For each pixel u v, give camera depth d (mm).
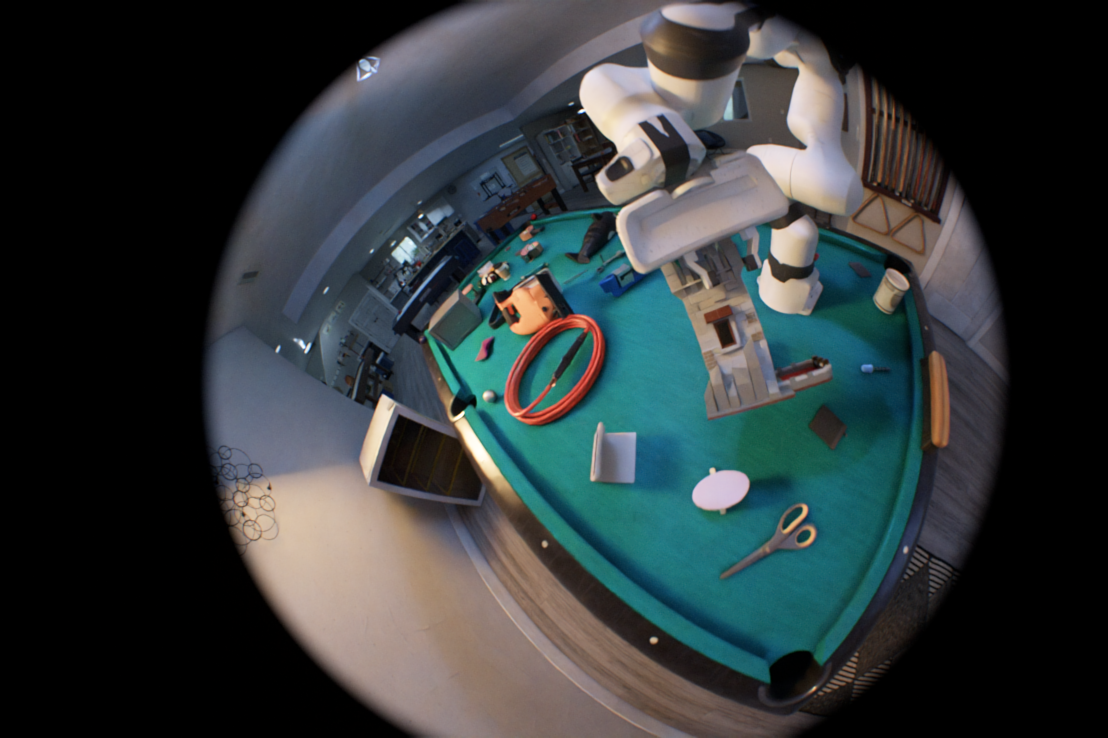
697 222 189
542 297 685
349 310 3497
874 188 431
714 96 98
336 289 2610
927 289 501
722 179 160
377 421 930
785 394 211
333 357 3456
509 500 471
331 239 1043
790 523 279
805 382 207
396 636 282
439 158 1524
